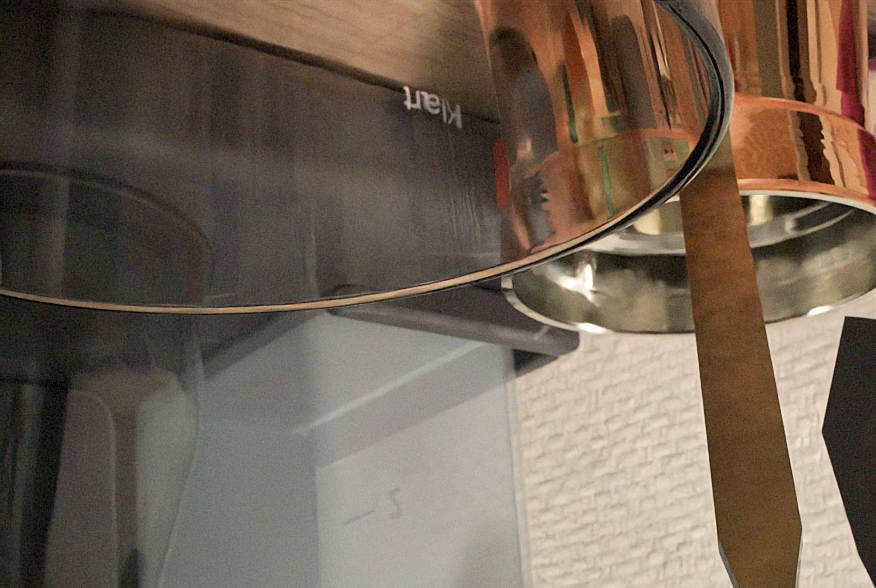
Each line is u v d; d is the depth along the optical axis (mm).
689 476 593
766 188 310
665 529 598
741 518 216
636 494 609
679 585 591
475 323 498
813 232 378
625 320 383
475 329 499
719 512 218
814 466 558
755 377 245
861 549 133
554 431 639
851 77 336
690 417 596
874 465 131
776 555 209
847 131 324
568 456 633
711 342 255
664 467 601
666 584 595
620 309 383
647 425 609
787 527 214
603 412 623
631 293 384
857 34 341
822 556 552
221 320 513
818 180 315
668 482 599
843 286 373
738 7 323
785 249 382
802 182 314
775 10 325
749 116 316
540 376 647
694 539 589
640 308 385
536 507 641
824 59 330
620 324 382
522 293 360
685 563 590
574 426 633
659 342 609
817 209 374
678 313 386
